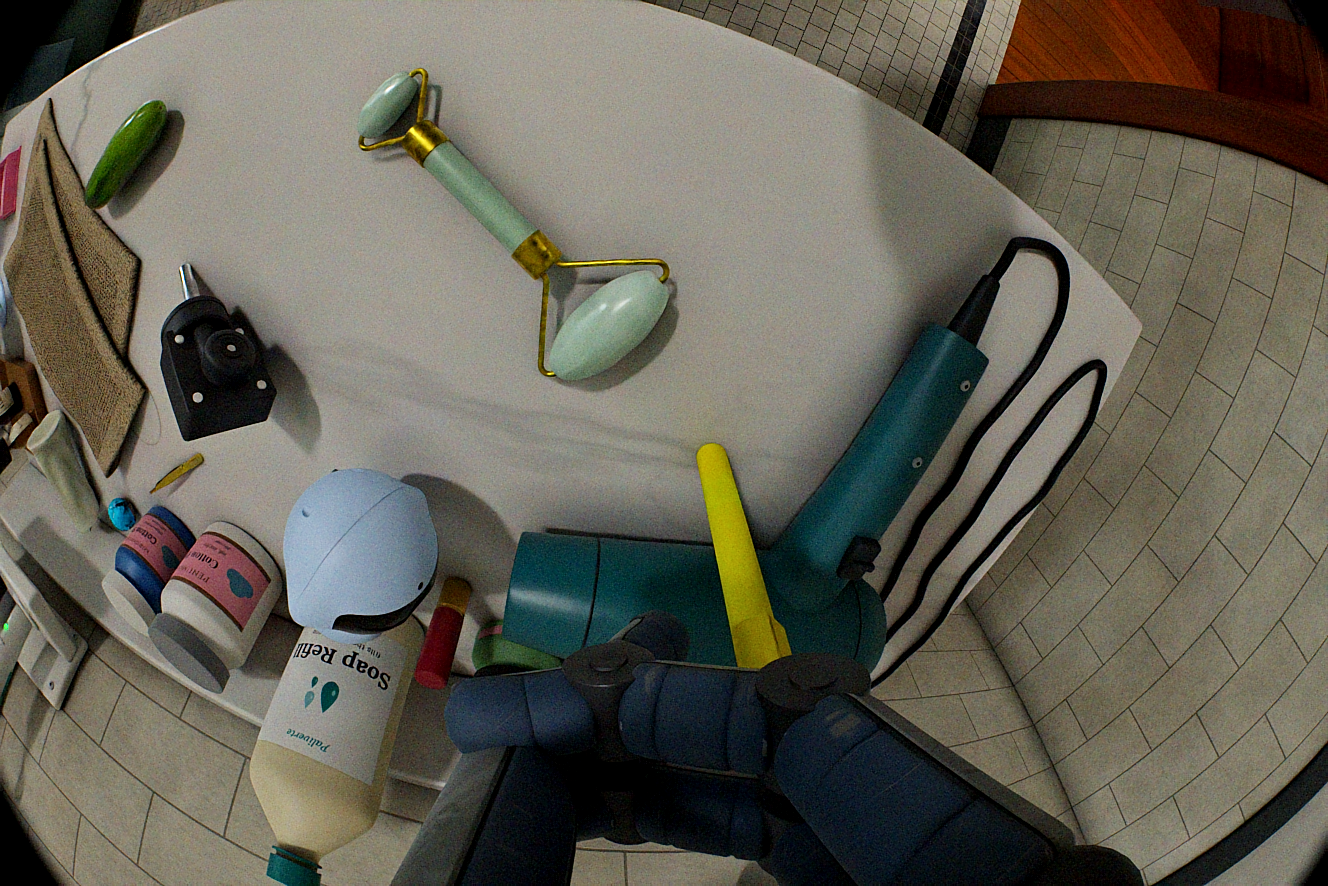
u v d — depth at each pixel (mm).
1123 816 269
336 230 156
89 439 161
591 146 155
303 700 188
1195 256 339
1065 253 185
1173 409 388
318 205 148
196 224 133
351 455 217
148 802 102
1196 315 348
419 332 187
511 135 149
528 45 129
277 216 145
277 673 249
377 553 152
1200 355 345
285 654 265
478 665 277
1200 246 327
